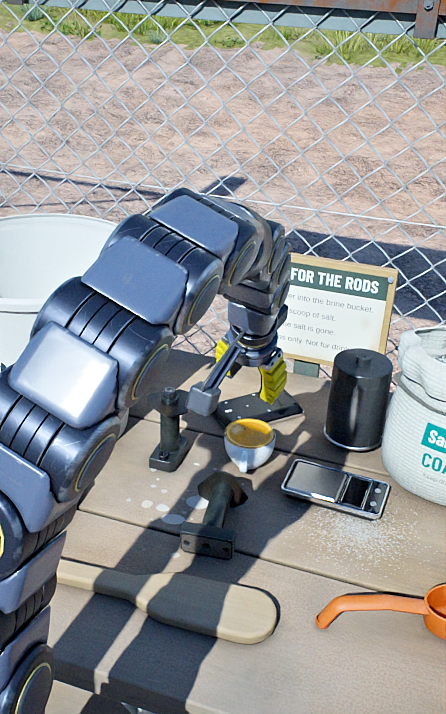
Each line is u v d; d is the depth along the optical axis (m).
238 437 1.021
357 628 0.820
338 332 1.175
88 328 0.410
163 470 1.026
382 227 3.706
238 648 0.794
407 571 0.891
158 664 0.775
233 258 0.478
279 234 0.592
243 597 0.829
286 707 0.740
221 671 0.771
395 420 0.983
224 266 0.479
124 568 0.881
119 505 0.969
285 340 1.211
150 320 0.415
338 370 1.014
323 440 1.096
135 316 0.419
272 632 0.812
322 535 0.935
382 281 1.115
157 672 0.768
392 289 1.116
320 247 3.482
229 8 1.350
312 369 1.234
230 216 0.490
